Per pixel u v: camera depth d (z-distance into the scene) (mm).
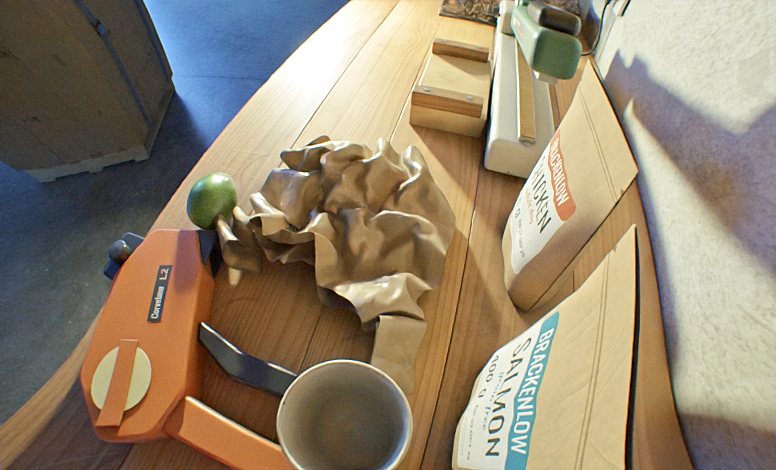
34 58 1154
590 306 162
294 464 174
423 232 355
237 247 360
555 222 254
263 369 272
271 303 339
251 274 357
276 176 407
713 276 270
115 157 1627
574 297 182
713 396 244
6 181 1607
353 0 823
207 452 224
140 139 1590
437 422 277
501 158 417
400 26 714
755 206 245
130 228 1429
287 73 588
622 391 105
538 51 302
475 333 325
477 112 454
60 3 1087
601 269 169
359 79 573
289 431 197
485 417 203
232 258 347
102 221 1450
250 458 225
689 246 311
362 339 321
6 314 1156
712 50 324
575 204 233
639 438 257
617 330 128
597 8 691
